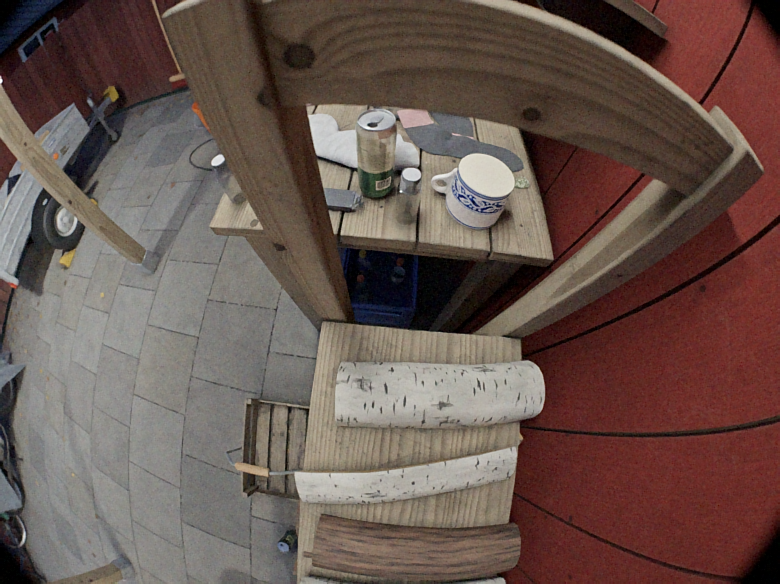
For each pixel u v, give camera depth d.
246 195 0.179
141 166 1.692
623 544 0.146
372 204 0.464
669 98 0.070
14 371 0.795
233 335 1.236
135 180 1.632
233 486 0.966
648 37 0.150
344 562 0.278
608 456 0.240
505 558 0.278
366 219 0.452
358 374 0.401
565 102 0.099
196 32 0.069
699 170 0.096
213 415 1.087
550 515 0.306
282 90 0.112
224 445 1.038
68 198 0.651
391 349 0.456
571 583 0.179
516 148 0.541
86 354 1.111
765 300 0.075
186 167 1.656
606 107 0.093
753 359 0.081
